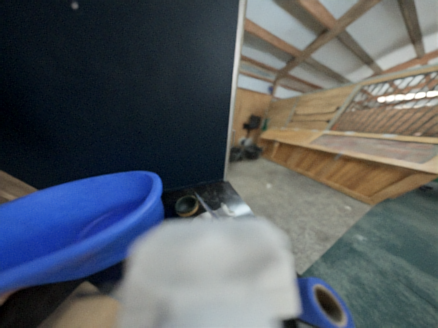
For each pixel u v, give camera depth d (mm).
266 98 3181
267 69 2744
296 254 787
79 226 249
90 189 259
